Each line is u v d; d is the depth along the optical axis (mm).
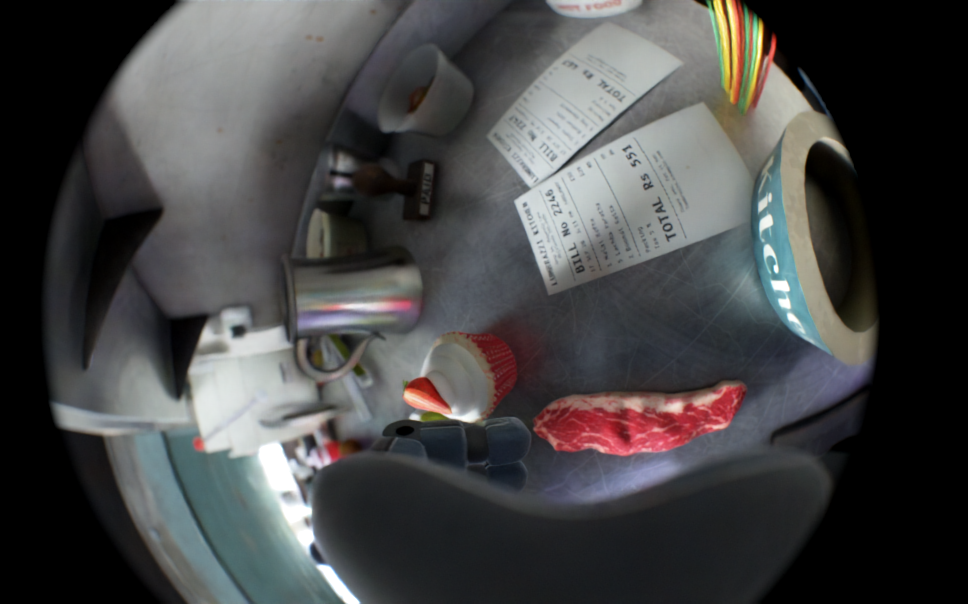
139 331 207
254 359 619
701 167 76
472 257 203
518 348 181
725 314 82
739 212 67
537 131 142
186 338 396
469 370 154
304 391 695
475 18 134
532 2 103
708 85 52
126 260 114
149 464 694
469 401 152
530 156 151
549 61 120
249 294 493
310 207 333
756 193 52
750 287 69
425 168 210
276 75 131
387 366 335
